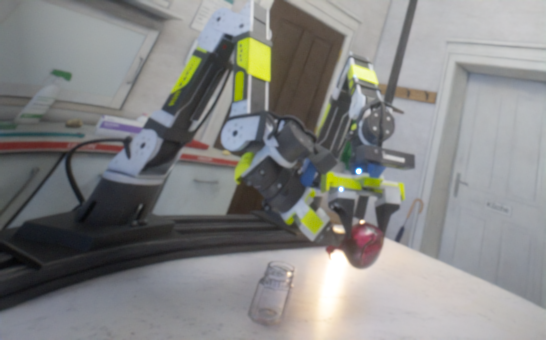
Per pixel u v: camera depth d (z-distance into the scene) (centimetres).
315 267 86.4
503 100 383.0
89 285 62.6
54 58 207.8
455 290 97.4
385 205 76.2
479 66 377.5
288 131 65.7
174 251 73.1
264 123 66.5
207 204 212.8
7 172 155.0
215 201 216.6
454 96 380.4
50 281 61.0
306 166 70.0
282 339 56.4
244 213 301.6
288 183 66.0
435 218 346.6
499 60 361.7
